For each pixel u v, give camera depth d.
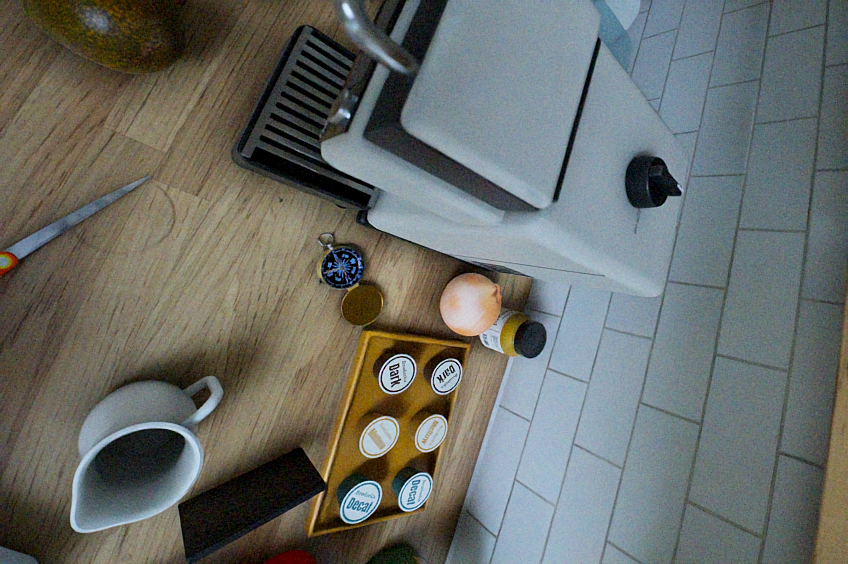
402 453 0.458
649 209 0.330
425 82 0.152
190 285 0.311
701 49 0.600
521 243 0.260
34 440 0.242
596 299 0.540
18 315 0.237
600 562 0.403
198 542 0.269
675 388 0.428
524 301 0.611
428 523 0.495
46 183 0.245
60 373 0.253
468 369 0.534
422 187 0.207
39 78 0.238
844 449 0.169
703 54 0.594
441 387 0.462
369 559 0.436
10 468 0.232
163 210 0.295
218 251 0.324
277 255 0.359
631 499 0.410
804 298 0.384
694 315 0.447
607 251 0.284
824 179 0.415
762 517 0.336
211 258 0.321
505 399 0.570
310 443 0.386
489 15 0.172
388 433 0.413
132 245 0.282
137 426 0.224
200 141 0.311
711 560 0.346
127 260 0.280
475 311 0.452
